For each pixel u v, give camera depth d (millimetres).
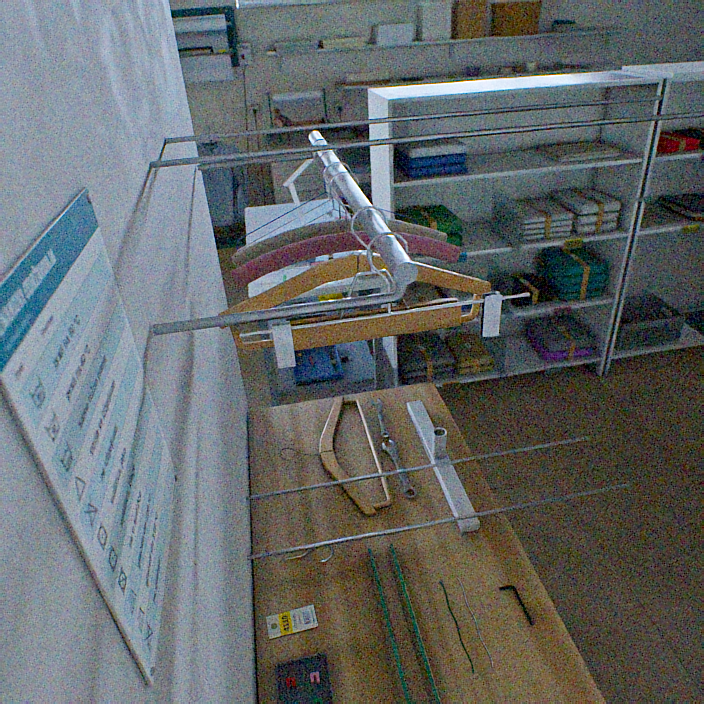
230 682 692
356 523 1194
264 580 1084
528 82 2380
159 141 759
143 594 394
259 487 1301
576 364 3056
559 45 5304
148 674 377
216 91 4968
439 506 1221
